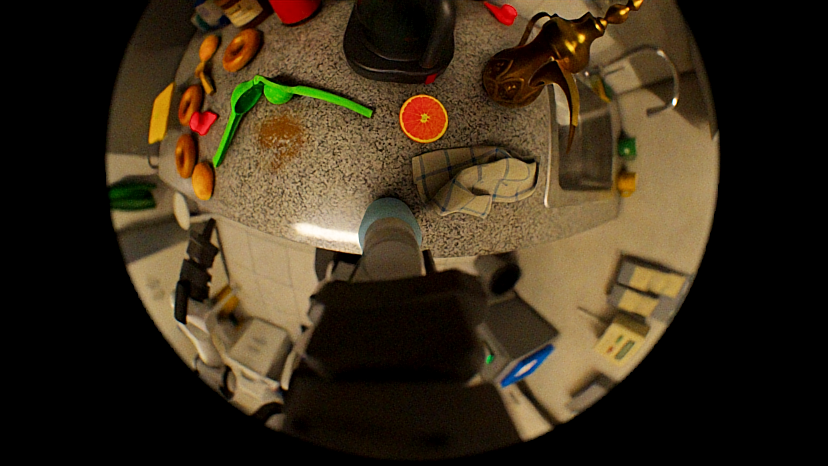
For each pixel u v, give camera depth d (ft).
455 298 0.244
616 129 1.354
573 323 1.231
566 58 0.422
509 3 1.004
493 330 1.991
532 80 0.648
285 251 3.275
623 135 1.387
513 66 0.680
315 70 0.815
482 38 0.990
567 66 0.447
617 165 1.321
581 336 0.884
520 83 0.698
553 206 1.019
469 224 0.914
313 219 0.787
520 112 1.003
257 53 0.746
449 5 0.345
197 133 0.635
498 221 0.945
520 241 0.971
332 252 2.979
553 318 1.712
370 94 0.859
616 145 1.330
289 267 3.256
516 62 0.662
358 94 0.850
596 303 1.052
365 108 0.800
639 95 0.981
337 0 0.843
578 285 1.601
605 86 1.176
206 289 0.381
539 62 0.557
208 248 0.581
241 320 2.415
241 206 0.706
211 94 0.650
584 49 0.362
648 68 0.564
